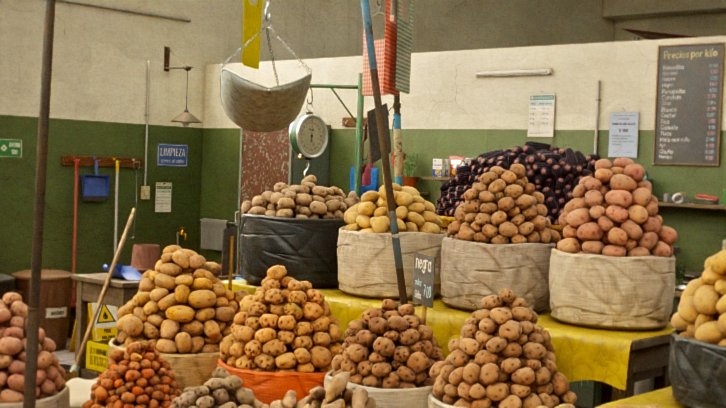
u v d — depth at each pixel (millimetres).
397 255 4569
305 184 5249
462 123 8059
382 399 3940
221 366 4422
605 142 7265
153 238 9694
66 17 8933
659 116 6993
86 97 9111
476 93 7974
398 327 4053
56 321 8428
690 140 6851
